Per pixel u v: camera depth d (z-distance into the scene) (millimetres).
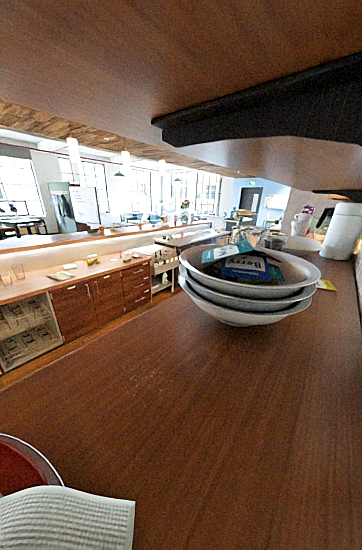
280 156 279
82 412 172
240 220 2216
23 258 1977
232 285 216
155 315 316
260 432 161
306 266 274
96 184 8584
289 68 94
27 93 126
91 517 100
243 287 213
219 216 9589
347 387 203
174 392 192
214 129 147
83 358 228
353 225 603
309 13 66
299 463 143
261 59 89
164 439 154
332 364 231
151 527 113
